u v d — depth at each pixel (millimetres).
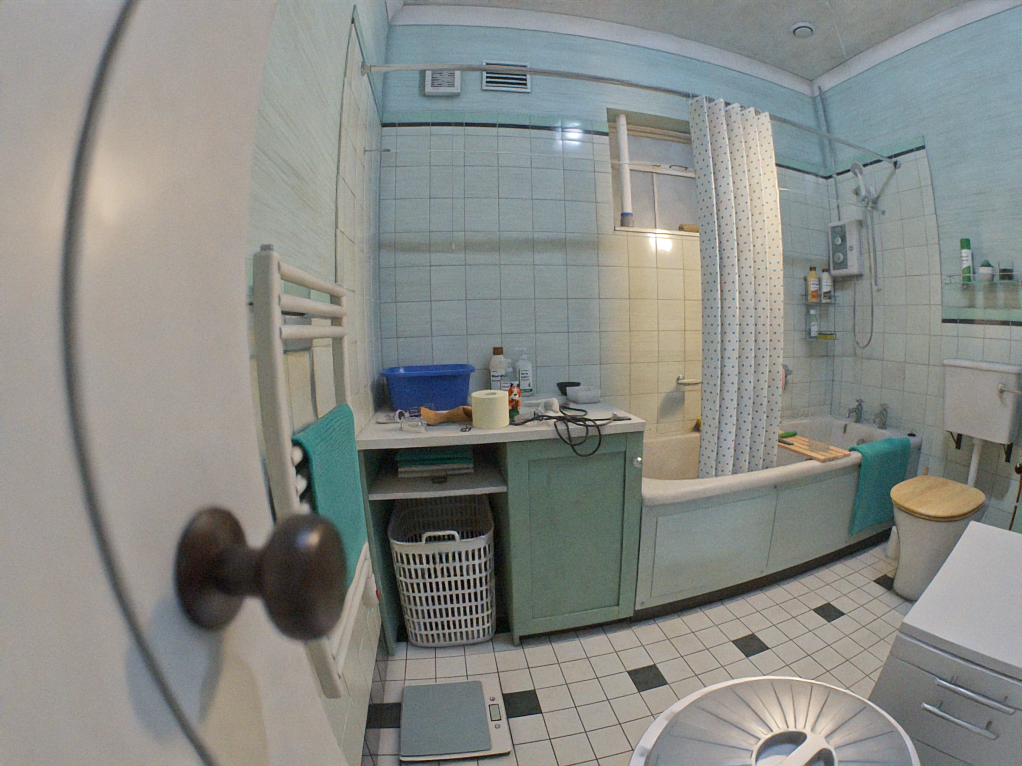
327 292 702
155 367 122
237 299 179
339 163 1016
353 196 1206
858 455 1550
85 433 87
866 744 343
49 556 66
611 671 1202
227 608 140
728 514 1433
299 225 753
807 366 2262
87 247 85
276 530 136
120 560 93
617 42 1860
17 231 58
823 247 2213
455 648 1335
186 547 125
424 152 1749
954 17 911
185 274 138
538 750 901
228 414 171
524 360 1855
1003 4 567
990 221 1179
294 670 194
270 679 167
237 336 180
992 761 210
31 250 65
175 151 121
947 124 1268
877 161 1775
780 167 2106
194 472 142
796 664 1085
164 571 113
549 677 1192
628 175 1994
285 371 668
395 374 1492
